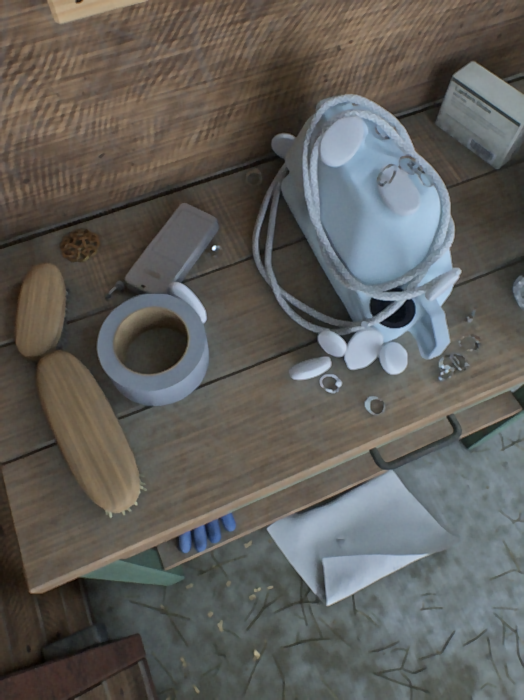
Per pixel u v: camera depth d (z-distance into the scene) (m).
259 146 0.708
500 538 1.342
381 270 0.538
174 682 1.209
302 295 0.644
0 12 0.450
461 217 0.693
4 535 0.957
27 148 0.570
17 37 0.472
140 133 0.613
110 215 0.690
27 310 0.589
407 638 1.250
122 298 0.641
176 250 0.646
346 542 1.333
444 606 1.278
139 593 1.284
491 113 0.677
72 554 0.524
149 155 0.646
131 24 0.503
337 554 1.321
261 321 0.630
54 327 0.582
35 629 0.935
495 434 1.334
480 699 1.202
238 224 0.686
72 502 0.544
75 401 0.537
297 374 0.564
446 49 0.694
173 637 1.247
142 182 0.678
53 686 0.676
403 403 0.590
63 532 0.533
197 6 0.514
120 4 0.422
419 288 0.522
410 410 0.587
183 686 1.208
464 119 0.714
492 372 0.606
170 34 0.527
